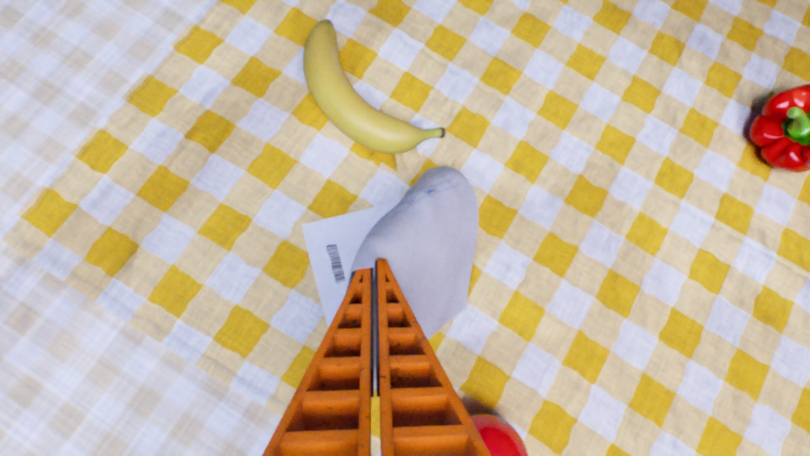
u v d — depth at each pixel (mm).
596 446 389
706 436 397
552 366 402
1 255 393
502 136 453
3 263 391
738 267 437
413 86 459
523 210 435
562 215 437
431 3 484
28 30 445
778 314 429
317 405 137
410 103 454
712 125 473
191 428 371
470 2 488
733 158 465
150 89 438
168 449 366
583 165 451
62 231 400
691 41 496
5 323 380
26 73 434
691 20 503
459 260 357
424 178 352
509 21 485
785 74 494
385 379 144
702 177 457
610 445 390
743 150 468
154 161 421
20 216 401
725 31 502
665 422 398
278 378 384
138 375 378
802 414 408
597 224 437
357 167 434
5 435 360
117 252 399
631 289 424
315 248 409
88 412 369
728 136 471
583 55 482
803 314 430
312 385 144
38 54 439
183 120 433
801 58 501
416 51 465
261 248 409
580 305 417
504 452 324
